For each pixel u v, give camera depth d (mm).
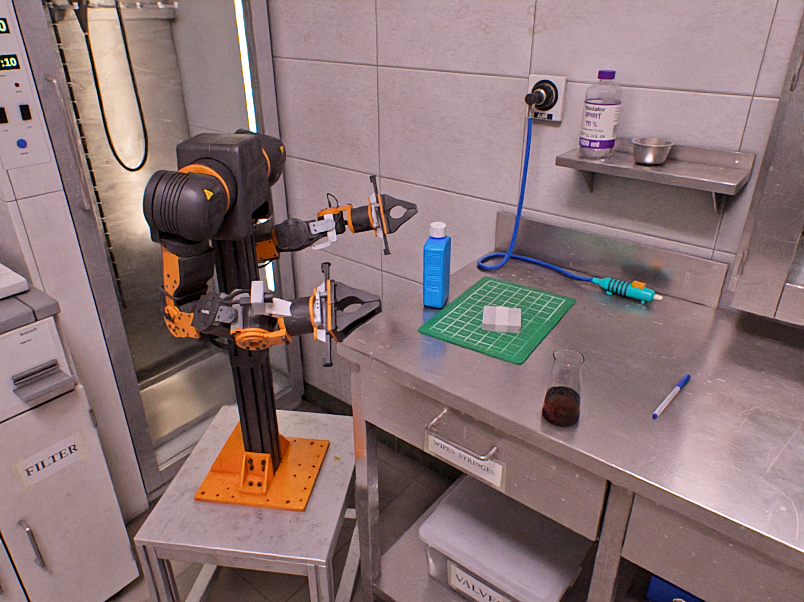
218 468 1358
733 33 1058
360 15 1548
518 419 910
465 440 1011
